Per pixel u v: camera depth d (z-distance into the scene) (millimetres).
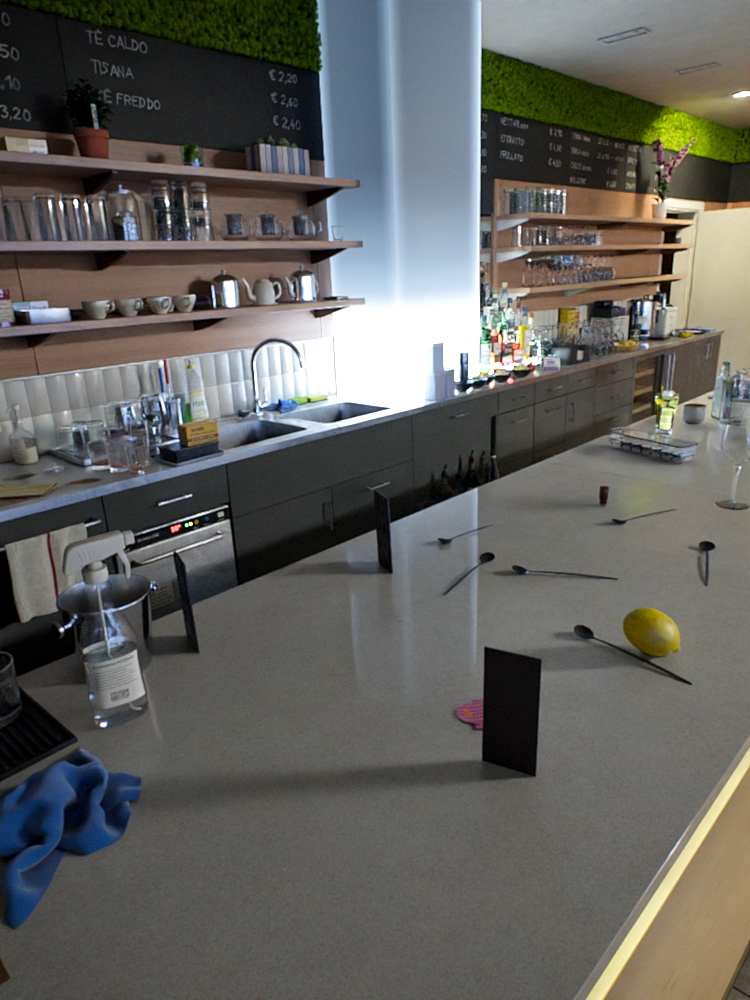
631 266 5818
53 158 2205
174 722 1010
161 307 2591
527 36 3750
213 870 755
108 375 2759
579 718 981
